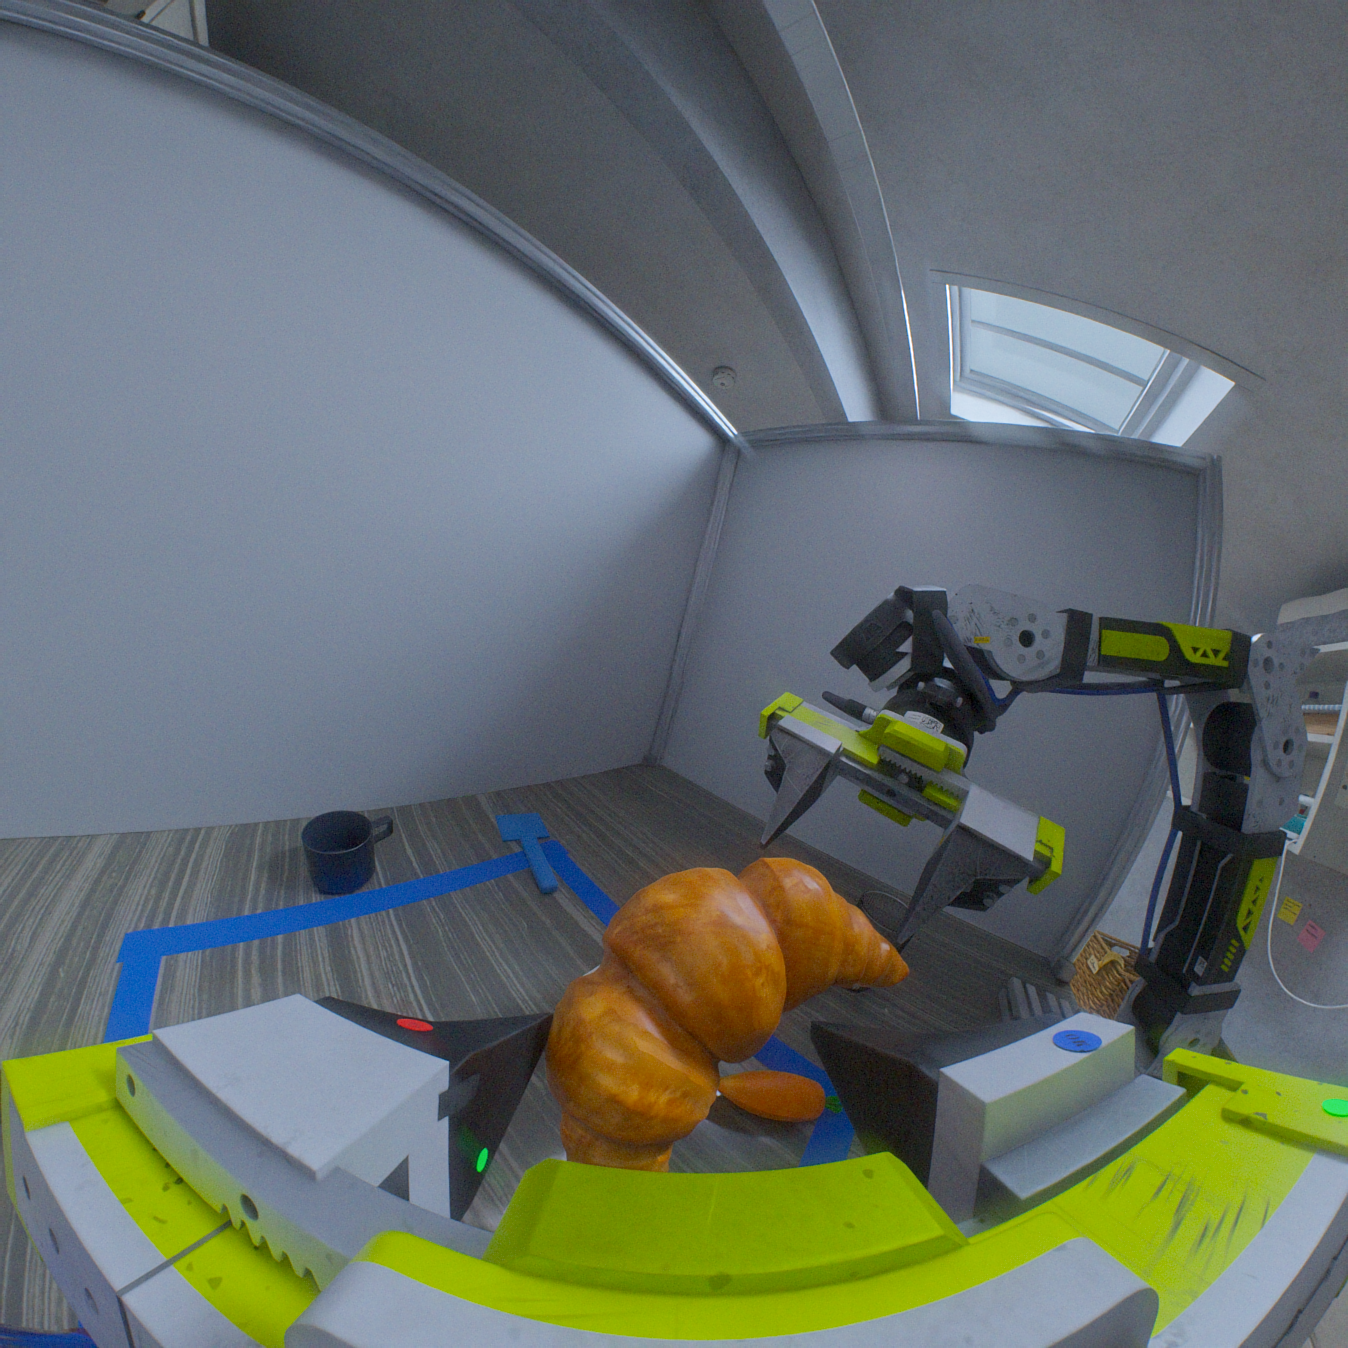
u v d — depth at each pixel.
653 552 0.747
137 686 0.187
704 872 0.103
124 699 0.176
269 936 0.203
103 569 0.138
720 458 0.816
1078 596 0.369
